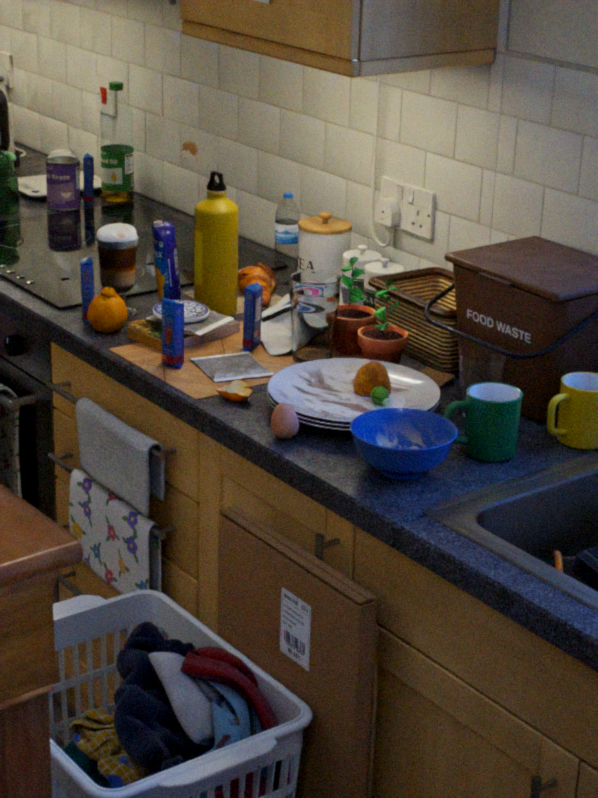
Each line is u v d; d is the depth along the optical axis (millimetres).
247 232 3293
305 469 2198
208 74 3293
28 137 4036
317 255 2871
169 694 2186
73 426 2814
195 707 2177
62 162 3502
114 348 2638
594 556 2074
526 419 2397
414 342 2621
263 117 3161
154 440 2524
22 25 3938
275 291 2965
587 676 1829
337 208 3020
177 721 2234
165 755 2147
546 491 2166
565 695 1867
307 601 2155
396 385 2452
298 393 2410
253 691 2203
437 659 2061
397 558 2089
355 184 2959
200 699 2191
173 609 2438
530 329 2332
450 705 2058
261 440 2290
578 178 2487
